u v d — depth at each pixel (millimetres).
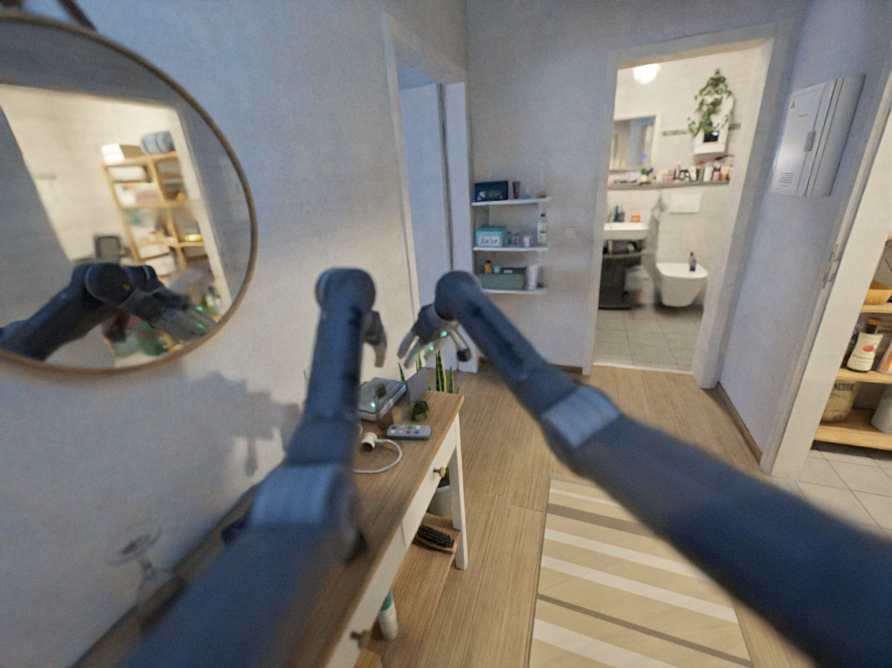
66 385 576
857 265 1404
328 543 356
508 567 1489
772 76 1857
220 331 820
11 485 526
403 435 1045
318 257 1110
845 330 1489
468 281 700
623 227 3767
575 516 1675
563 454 489
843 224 1386
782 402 1696
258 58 867
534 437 2190
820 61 1614
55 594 580
